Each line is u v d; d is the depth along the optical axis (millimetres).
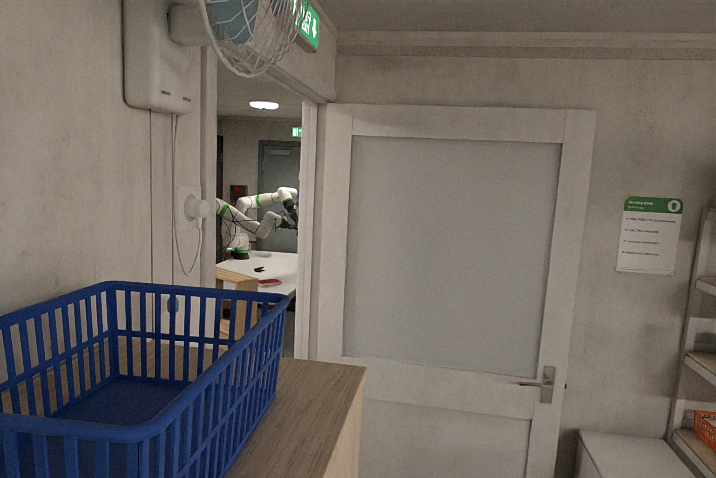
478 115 1802
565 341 1855
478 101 1923
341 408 540
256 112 5006
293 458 442
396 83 1965
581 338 1983
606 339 1967
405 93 1964
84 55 627
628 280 1922
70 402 505
